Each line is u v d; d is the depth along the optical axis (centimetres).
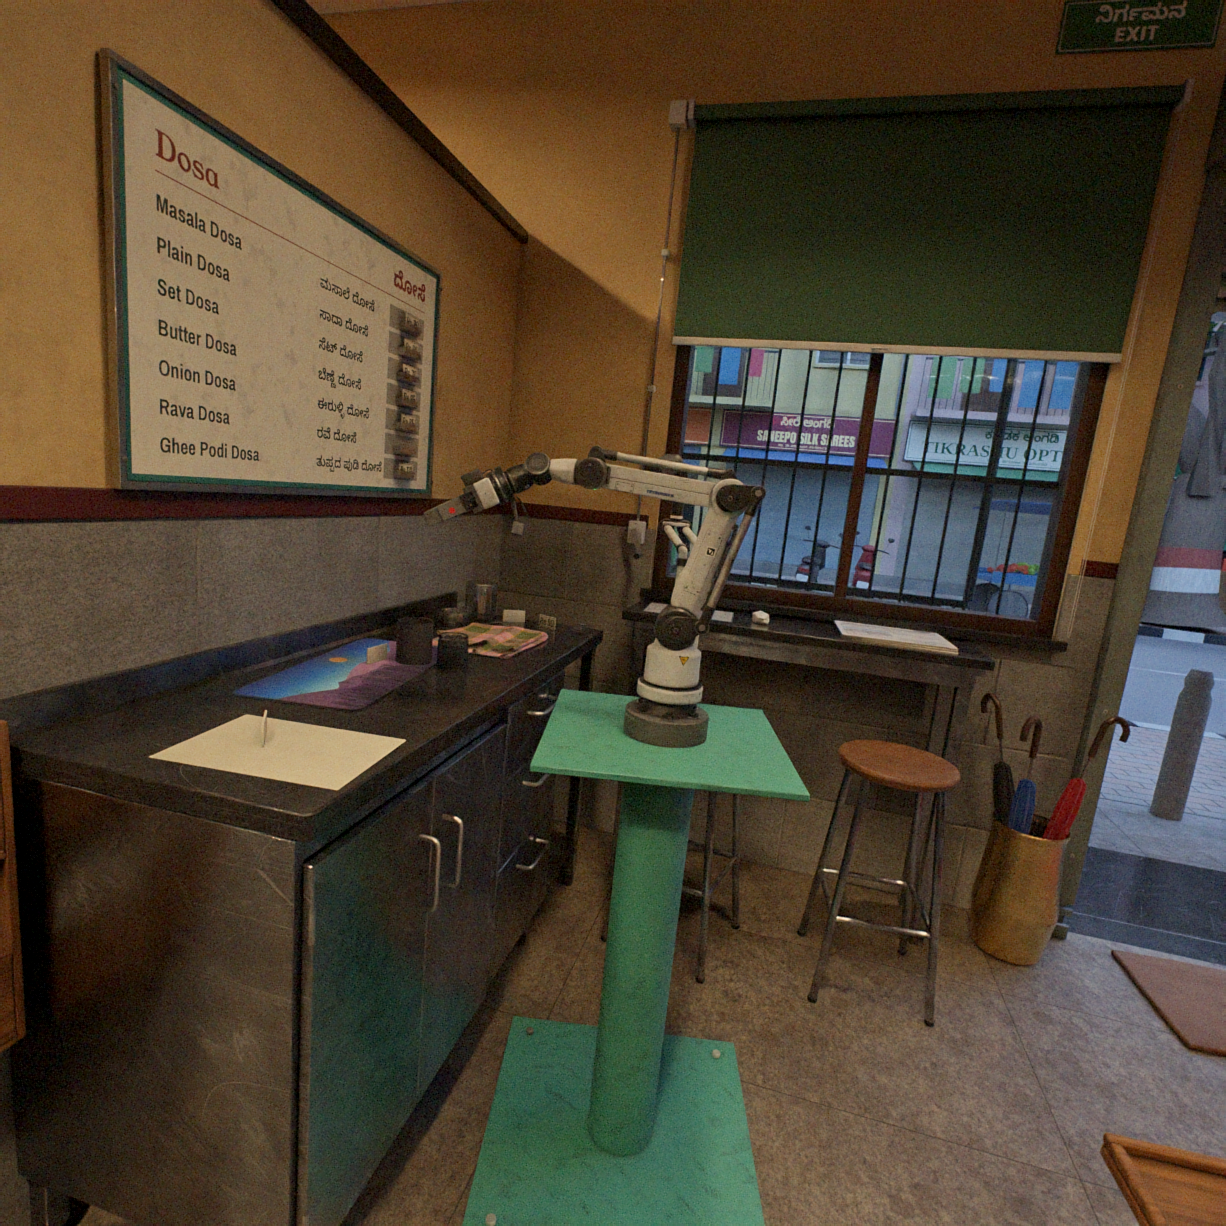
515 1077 158.9
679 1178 139.0
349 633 180.4
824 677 249.6
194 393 126.3
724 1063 168.6
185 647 133.7
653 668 127.8
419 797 117.5
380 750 111.6
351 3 253.6
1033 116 208.7
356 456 174.8
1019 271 214.8
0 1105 111.1
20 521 102.4
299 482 156.2
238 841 92.2
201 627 136.8
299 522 159.9
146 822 95.9
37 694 105.6
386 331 179.8
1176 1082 178.1
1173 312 208.4
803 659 221.3
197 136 119.8
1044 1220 139.0
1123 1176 64.7
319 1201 104.1
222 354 131.1
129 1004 102.0
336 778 100.1
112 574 117.2
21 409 100.6
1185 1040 191.4
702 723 127.9
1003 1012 197.7
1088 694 228.7
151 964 99.7
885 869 254.0
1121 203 206.0
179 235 119.1
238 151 128.3
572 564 267.7
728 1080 163.7
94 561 113.8
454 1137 144.5
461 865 138.9
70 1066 107.4
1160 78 201.1
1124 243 207.1
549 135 247.0
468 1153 141.4
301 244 146.8
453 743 127.4
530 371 261.3
